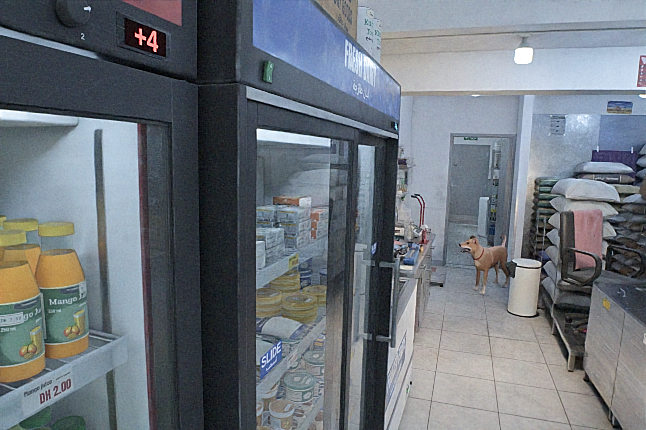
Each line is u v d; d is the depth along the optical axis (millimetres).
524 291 4632
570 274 3807
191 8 511
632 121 5781
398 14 3142
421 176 6833
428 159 6765
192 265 551
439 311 4805
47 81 344
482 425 2723
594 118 5934
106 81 401
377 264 1741
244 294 604
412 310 2844
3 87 310
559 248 4170
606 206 4132
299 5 712
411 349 2964
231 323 600
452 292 5506
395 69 4051
